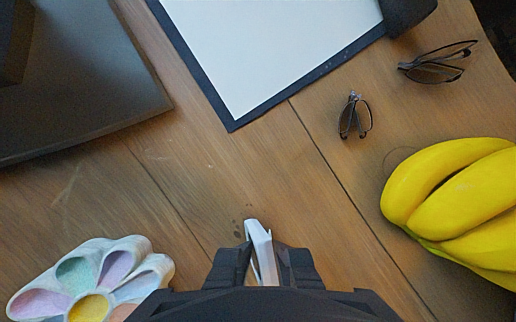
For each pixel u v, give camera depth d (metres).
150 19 0.197
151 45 0.199
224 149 0.209
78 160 0.206
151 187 0.210
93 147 0.205
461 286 0.226
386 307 0.081
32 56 0.184
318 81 0.206
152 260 0.206
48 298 0.205
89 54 0.184
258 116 0.207
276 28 0.197
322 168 0.213
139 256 0.200
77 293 0.198
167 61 0.200
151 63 0.200
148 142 0.206
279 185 0.213
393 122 0.212
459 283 0.226
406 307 0.227
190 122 0.205
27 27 0.180
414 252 0.223
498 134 0.215
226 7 0.194
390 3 0.187
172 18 0.194
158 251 0.215
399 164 0.209
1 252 0.210
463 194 0.156
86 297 0.202
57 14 0.182
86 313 0.203
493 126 0.215
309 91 0.207
